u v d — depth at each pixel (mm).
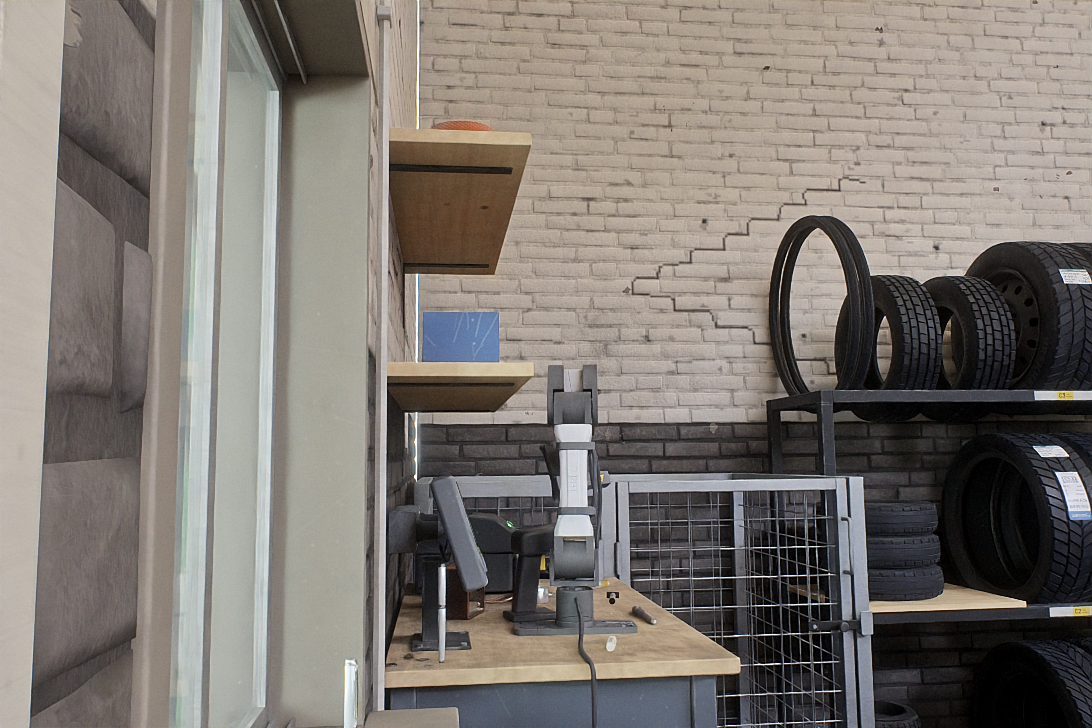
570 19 3494
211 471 656
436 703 1215
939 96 3649
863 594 2333
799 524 3382
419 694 1214
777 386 3431
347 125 1079
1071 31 3757
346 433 1039
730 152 3514
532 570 1567
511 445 3286
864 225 3548
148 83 272
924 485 3464
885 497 3436
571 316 3364
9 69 180
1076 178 3684
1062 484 2835
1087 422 3576
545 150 3425
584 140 3448
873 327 2768
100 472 236
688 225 3460
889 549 2839
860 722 2297
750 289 3461
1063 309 2875
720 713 3269
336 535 1025
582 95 3468
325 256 1059
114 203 251
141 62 265
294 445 1031
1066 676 2862
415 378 1262
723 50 3558
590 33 3499
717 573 3330
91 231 228
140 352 263
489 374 1243
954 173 3621
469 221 1687
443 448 3254
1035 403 3017
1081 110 3726
